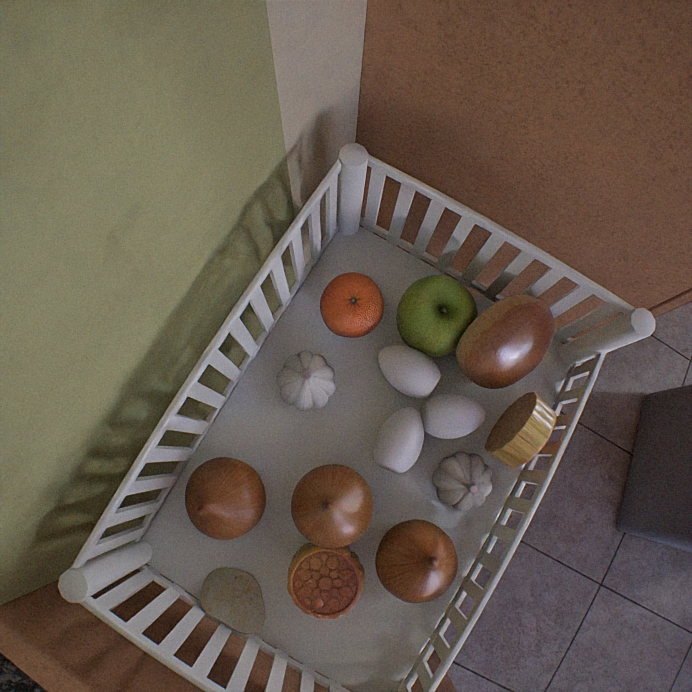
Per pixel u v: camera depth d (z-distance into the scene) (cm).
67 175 18.6
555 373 46.9
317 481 39.0
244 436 44.7
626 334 35.8
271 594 41.2
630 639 99.2
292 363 43.3
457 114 41.5
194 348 43.7
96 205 21.4
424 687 35.0
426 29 34.6
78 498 35.8
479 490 40.5
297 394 42.6
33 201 17.6
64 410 27.9
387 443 41.1
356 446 44.8
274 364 46.5
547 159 40.1
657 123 30.2
